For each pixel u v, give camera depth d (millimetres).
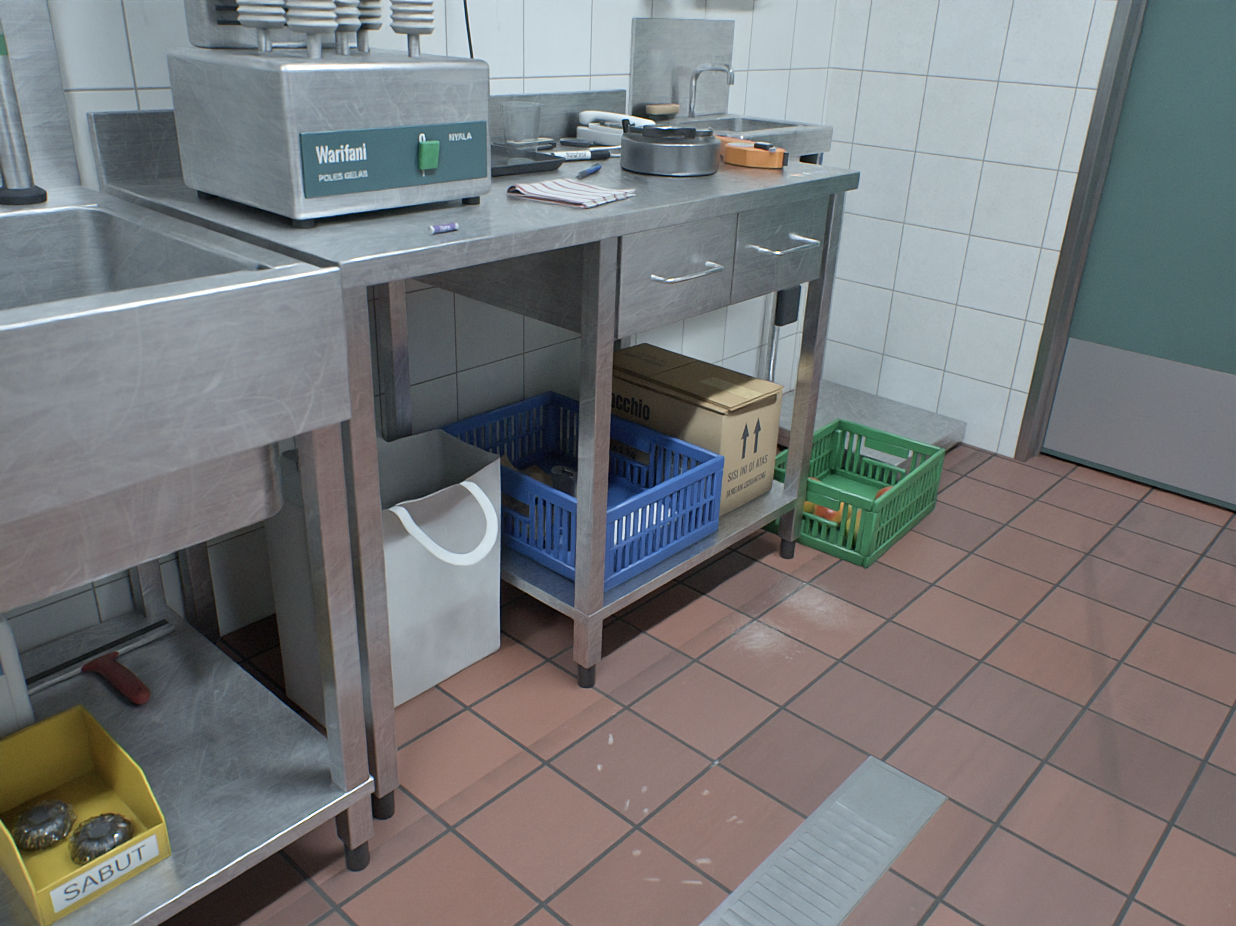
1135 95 2479
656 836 1516
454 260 1260
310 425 1115
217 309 991
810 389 2113
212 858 1251
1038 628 2077
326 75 1228
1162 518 2564
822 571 2252
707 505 2002
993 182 2692
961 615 2110
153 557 1099
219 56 1275
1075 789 1648
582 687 1835
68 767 1349
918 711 1814
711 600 2123
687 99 2457
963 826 1562
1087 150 2509
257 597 1970
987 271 2771
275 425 1081
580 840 1503
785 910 1399
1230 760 1730
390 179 1338
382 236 1262
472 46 1952
